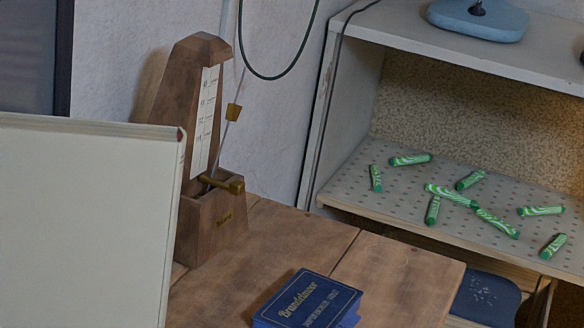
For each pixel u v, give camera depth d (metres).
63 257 0.716
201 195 0.983
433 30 1.630
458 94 2.008
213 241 0.951
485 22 1.623
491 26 1.613
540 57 1.581
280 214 1.078
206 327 0.852
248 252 0.988
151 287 0.740
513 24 1.638
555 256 1.717
